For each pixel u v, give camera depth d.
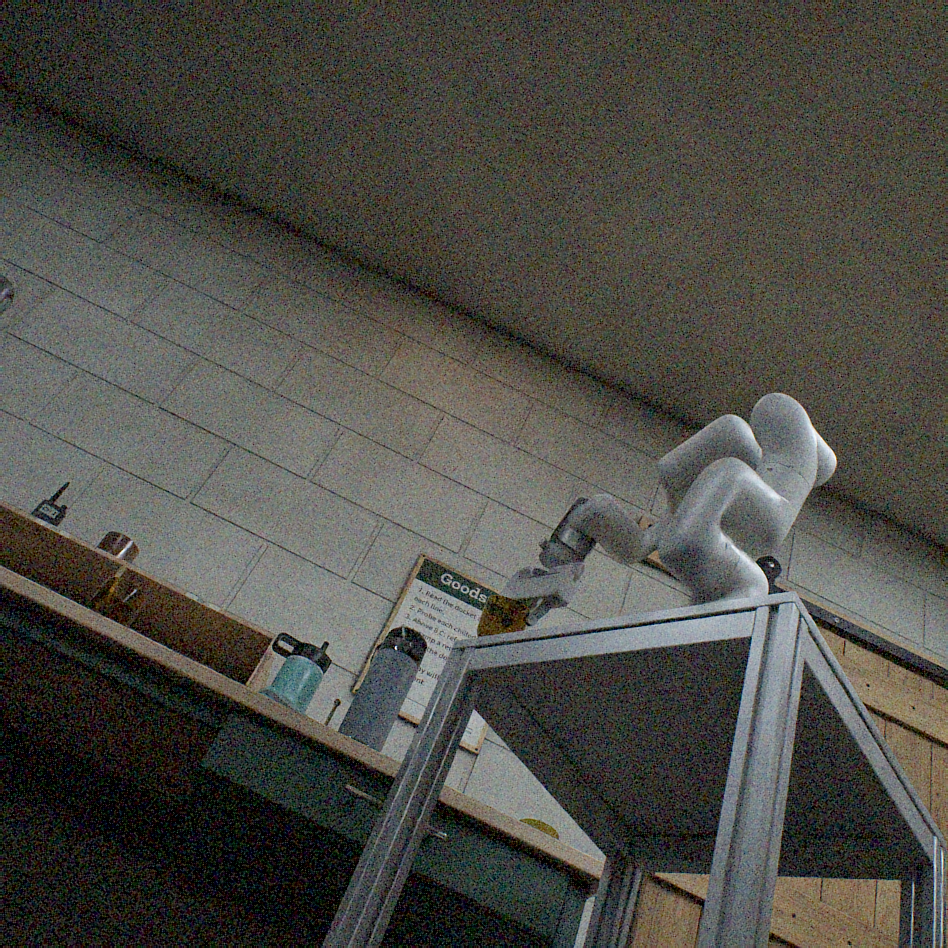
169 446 2.540
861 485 3.144
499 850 1.526
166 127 3.106
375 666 1.698
